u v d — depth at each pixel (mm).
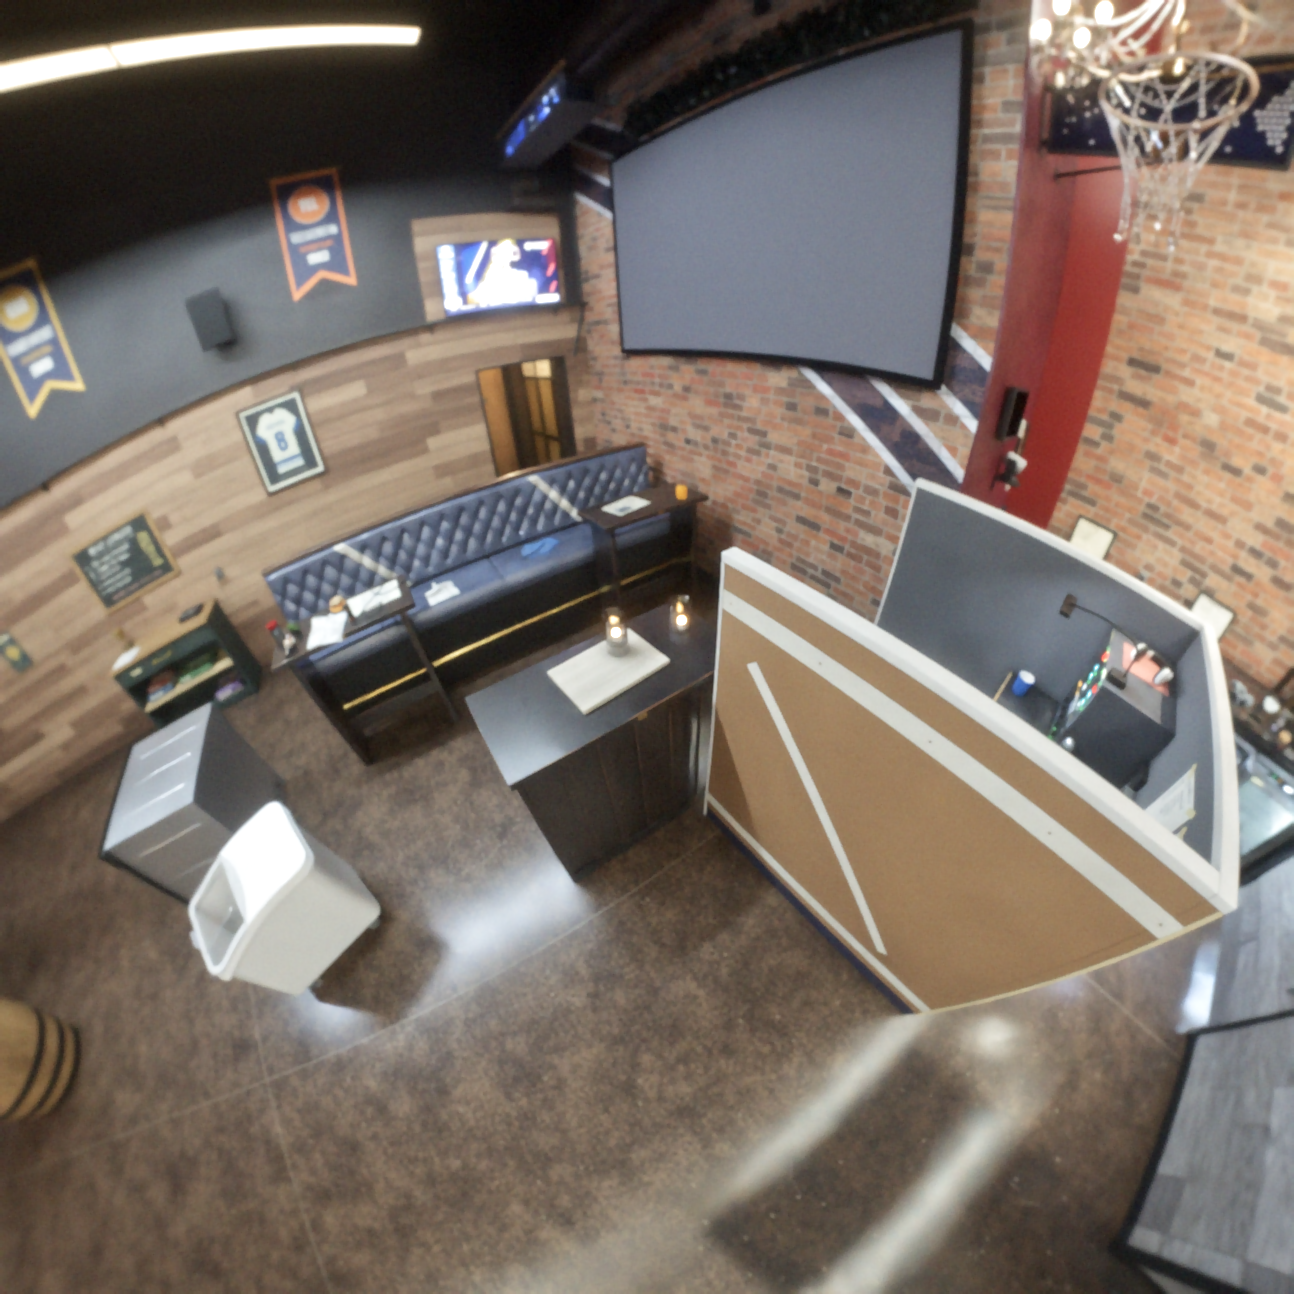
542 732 1437
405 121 1621
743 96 1253
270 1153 756
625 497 3096
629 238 2529
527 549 3093
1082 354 1608
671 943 1757
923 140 913
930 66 657
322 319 2305
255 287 1821
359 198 1869
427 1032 1379
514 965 1667
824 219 1490
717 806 2071
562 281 3212
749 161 1531
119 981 1077
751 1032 1421
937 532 1806
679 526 3373
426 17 1058
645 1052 1379
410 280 2537
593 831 1811
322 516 3169
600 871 2048
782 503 2834
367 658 2575
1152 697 927
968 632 1870
